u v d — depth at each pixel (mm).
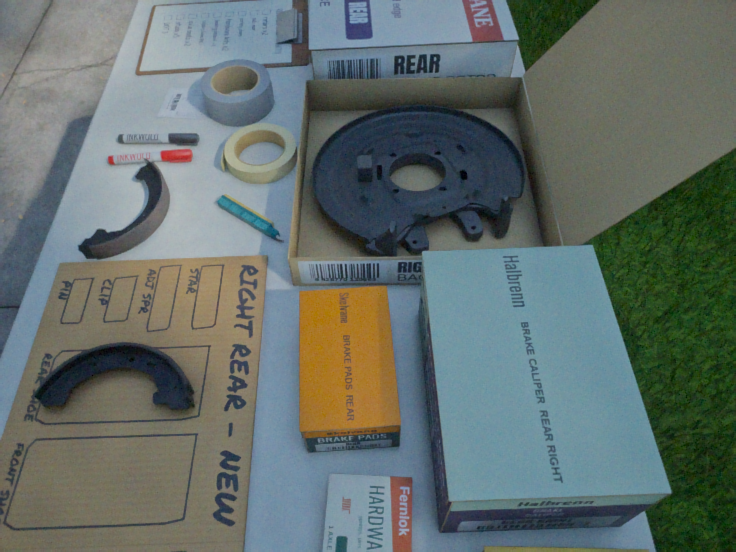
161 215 848
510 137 940
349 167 885
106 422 675
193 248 827
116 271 799
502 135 901
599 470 510
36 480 639
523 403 547
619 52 760
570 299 611
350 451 656
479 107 981
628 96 721
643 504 527
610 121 733
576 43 841
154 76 1055
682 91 655
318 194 851
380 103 976
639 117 695
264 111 976
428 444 658
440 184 843
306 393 624
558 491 500
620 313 1592
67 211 873
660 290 1633
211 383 700
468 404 547
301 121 882
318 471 644
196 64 1066
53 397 676
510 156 882
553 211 769
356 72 966
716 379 1483
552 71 867
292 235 771
